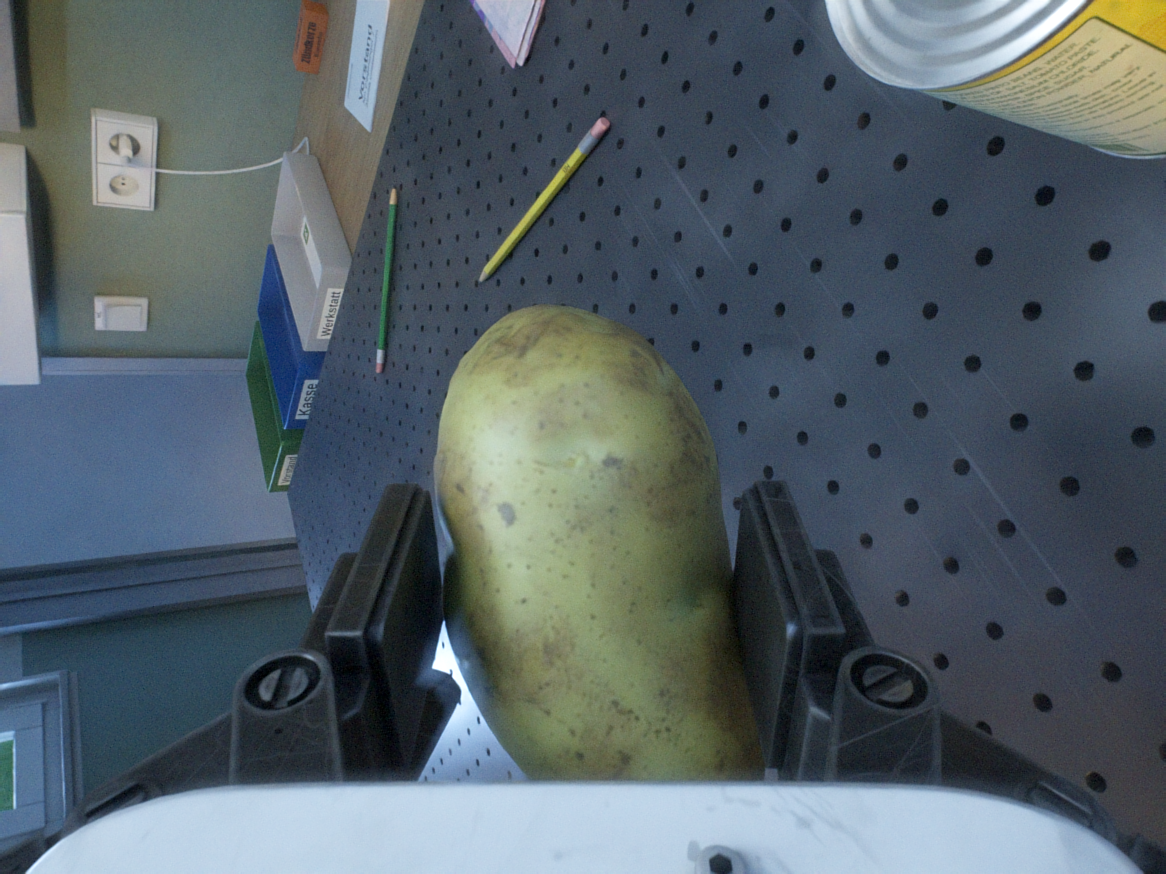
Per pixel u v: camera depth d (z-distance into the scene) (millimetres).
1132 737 232
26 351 1204
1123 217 228
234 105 1172
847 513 315
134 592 2224
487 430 135
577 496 130
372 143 932
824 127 315
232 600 2359
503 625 129
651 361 146
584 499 130
